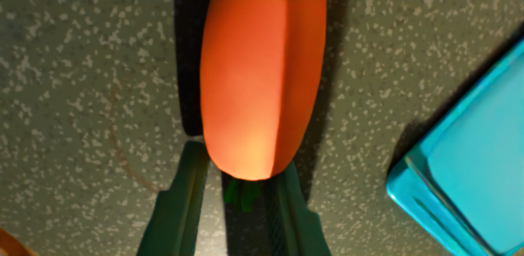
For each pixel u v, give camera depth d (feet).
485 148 0.471
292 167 0.370
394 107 0.426
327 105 0.408
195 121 0.389
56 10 0.304
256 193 0.380
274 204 0.319
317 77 0.275
